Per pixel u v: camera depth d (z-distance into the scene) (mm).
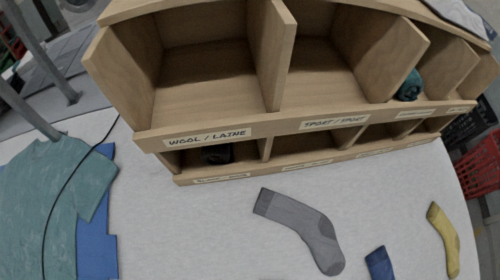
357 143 477
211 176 399
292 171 453
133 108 229
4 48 1701
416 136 494
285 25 153
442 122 443
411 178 446
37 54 338
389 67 250
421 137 454
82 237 342
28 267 265
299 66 354
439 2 191
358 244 375
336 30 368
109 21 156
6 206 329
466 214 385
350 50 340
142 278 330
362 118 289
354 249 370
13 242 284
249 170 404
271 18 187
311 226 381
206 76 335
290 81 334
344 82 340
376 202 419
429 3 206
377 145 438
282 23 157
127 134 488
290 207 402
